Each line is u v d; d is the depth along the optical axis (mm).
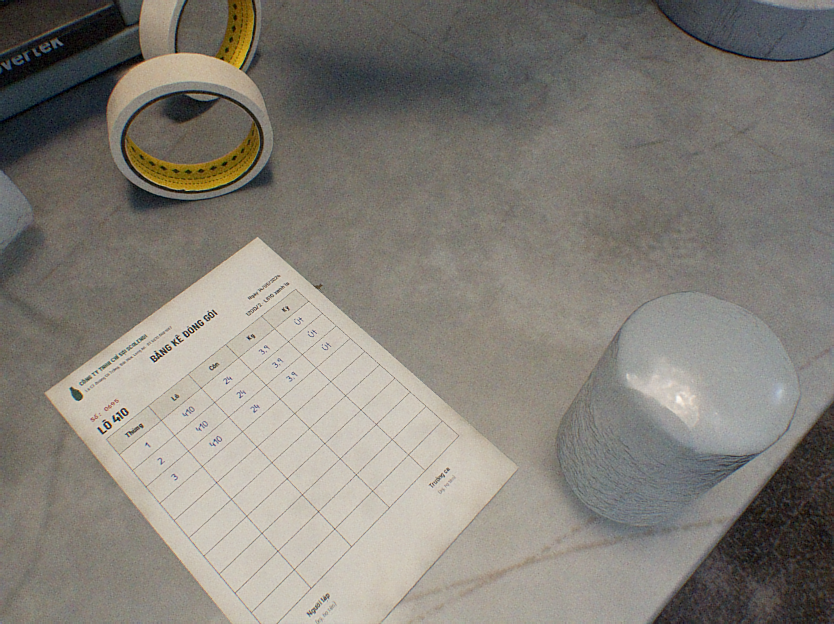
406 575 308
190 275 396
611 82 494
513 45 514
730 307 393
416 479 332
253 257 401
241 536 316
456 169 445
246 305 383
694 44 519
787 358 375
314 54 503
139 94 348
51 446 340
